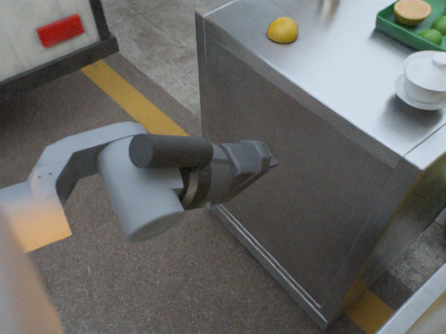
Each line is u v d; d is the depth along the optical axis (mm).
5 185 1724
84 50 1674
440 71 688
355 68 814
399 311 569
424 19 860
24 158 1810
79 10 1582
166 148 403
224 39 909
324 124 791
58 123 1936
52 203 389
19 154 1823
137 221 402
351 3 948
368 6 939
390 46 852
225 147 543
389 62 822
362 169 774
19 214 379
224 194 520
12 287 73
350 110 744
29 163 1793
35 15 1493
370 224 841
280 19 866
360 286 1216
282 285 1405
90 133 428
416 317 564
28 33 1515
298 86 791
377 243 862
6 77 1564
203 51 1008
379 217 807
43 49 1586
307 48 855
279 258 1309
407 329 555
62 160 408
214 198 508
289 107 850
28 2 1453
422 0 938
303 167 926
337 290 1106
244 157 555
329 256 1047
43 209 385
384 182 748
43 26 1529
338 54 841
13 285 74
